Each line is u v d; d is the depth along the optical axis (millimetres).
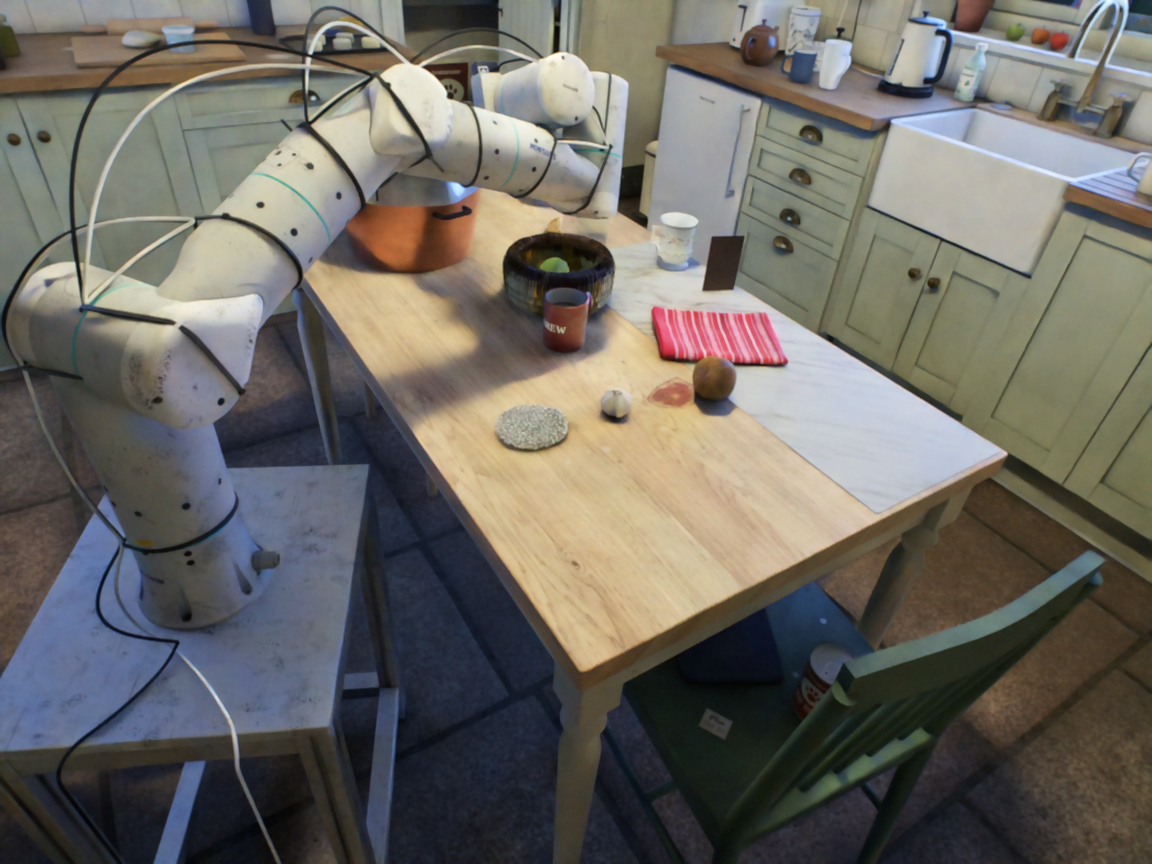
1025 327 2020
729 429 1148
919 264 2282
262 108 2378
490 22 4668
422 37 4500
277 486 1093
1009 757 1564
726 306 1475
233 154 2408
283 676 843
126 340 639
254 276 716
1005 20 2593
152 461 753
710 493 1026
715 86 2744
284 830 1359
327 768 850
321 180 765
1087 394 1932
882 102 2357
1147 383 1805
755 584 900
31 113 2069
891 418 1196
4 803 815
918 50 2366
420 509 2048
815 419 1181
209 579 873
